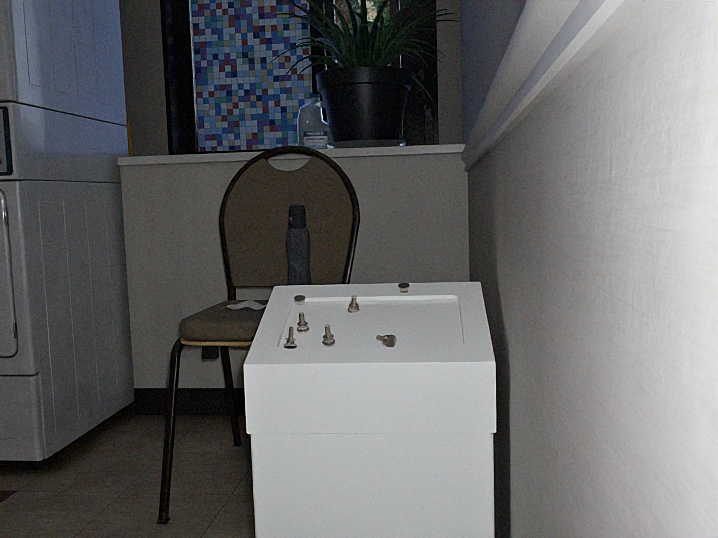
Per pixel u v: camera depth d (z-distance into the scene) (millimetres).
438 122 2928
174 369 1752
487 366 940
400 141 3140
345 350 984
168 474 1726
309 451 974
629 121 309
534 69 569
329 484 976
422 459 962
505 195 941
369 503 974
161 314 2560
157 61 3036
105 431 2428
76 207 2260
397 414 956
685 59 236
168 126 3062
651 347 282
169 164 2500
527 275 706
